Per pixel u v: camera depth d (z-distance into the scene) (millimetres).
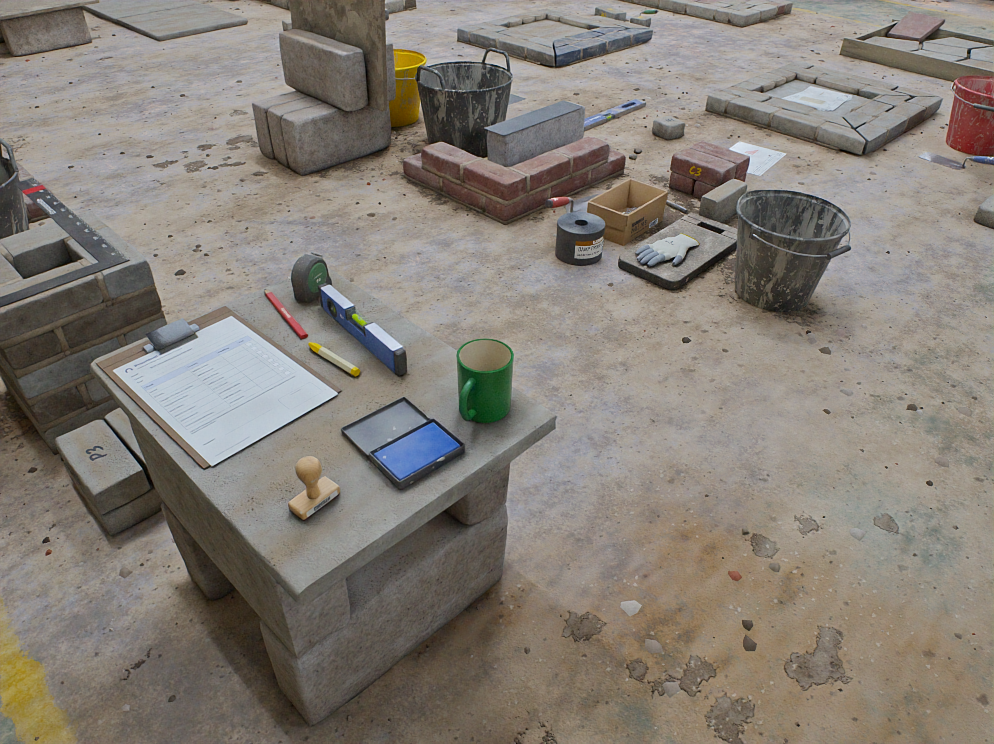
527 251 2416
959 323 2131
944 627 1344
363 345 1216
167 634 1311
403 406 1094
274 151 2926
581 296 2208
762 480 1631
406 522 935
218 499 950
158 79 3786
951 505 1579
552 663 1282
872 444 1726
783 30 4781
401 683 1249
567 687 1248
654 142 3183
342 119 2857
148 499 1496
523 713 1211
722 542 1495
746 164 2750
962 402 1850
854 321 2129
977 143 3121
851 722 1203
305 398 1103
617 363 1955
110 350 1639
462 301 2177
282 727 1185
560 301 2185
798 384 1897
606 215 2438
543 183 2599
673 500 1582
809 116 3268
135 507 1481
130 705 1207
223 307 1292
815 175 2943
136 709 1202
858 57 4285
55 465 1631
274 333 1238
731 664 1284
